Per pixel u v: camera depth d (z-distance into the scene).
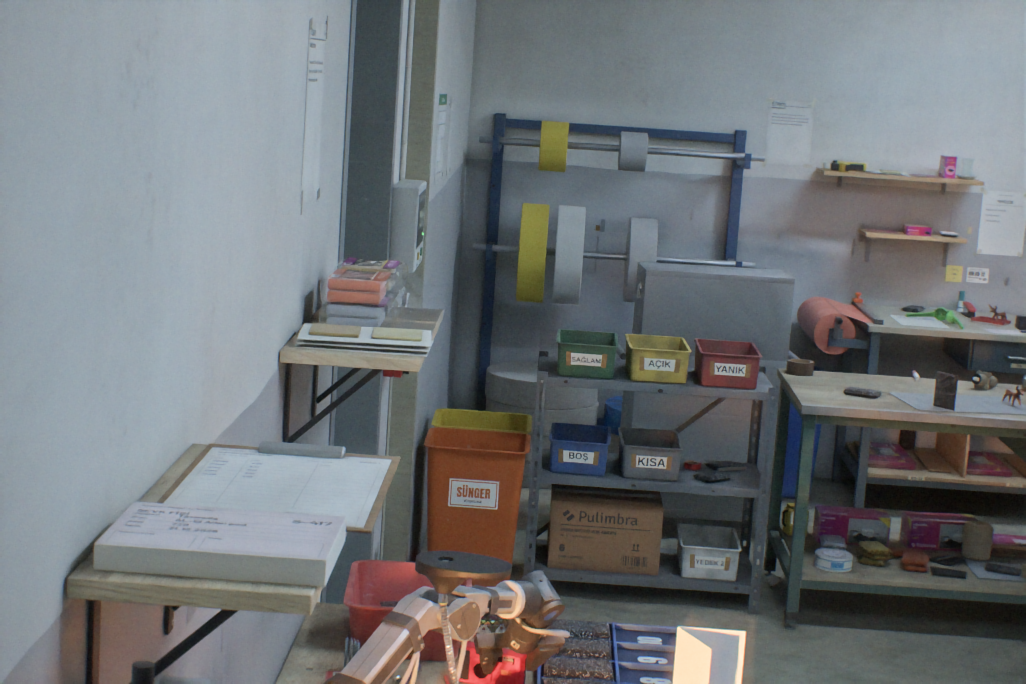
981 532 6.382
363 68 4.399
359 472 2.000
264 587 1.578
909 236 8.019
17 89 1.339
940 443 8.188
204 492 1.870
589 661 3.098
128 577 1.580
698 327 7.065
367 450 4.544
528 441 6.224
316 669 3.041
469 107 8.153
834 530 6.502
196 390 2.121
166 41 1.831
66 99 1.474
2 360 1.349
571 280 7.692
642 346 6.465
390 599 3.353
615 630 3.336
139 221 1.767
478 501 6.089
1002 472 7.792
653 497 6.403
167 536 1.627
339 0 3.207
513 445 6.348
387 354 2.779
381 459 2.068
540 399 6.169
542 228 7.687
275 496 1.873
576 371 6.190
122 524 1.657
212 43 2.072
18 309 1.381
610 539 6.289
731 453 7.154
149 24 1.751
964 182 7.937
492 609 2.692
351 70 3.431
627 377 6.256
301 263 2.950
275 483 1.927
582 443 6.218
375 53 4.393
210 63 2.069
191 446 2.087
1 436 1.360
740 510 7.193
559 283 7.704
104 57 1.588
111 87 1.620
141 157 1.756
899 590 6.086
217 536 1.638
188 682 2.023
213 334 2.206
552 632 2.852
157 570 1.593
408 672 2.517
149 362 1.856
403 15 4.498
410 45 4.636
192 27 1.954
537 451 6.567
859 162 8.140
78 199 1.533
